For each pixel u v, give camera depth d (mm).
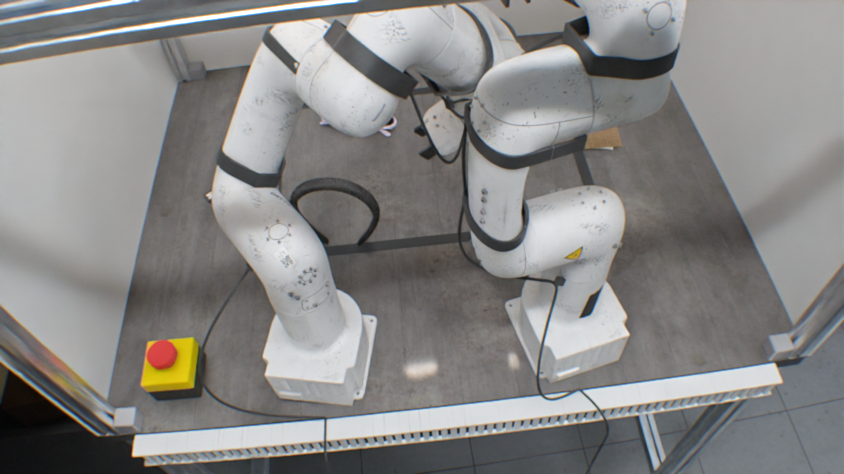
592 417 857
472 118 540
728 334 872
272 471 1671
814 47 751
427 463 1664
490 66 659
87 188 876
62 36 353
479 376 859
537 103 495
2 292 658
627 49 476
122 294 952
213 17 353
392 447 1696
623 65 485
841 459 1583
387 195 1067
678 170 1065
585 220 663
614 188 1048
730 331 875
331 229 1029
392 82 586
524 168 539
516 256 643
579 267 718
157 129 1160
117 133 990
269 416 840
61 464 1384
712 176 1052
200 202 1083
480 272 962
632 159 1086
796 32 785
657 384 838
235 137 689
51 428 1248
